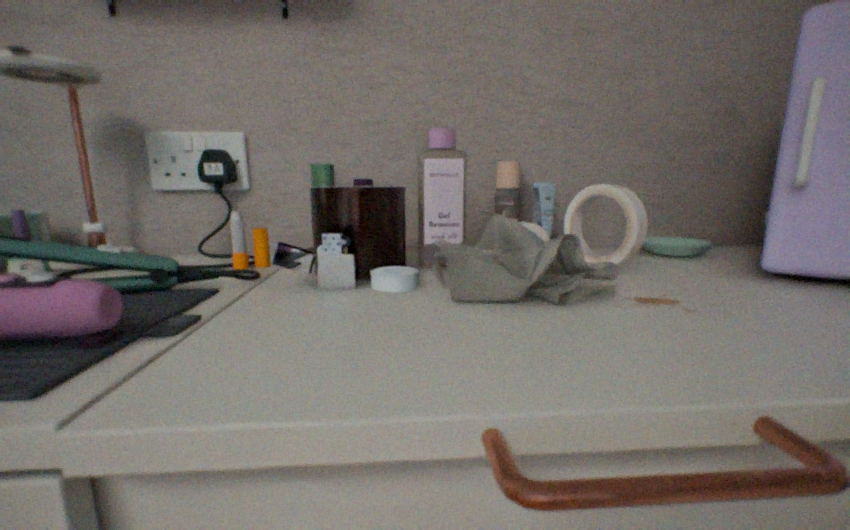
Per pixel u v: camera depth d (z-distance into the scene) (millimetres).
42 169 614
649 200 682
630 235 464
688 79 647
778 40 643
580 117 648
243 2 586
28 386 201
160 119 610
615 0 617
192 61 597
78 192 623
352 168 642
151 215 637
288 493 208
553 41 623
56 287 238
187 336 287
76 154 612
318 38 601
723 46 640
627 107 649
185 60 596
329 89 616
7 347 251
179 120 612
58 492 179
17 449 175
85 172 558
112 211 632
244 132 621
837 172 383
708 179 681
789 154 403
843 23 366
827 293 377
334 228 432
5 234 528
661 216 689
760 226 704
